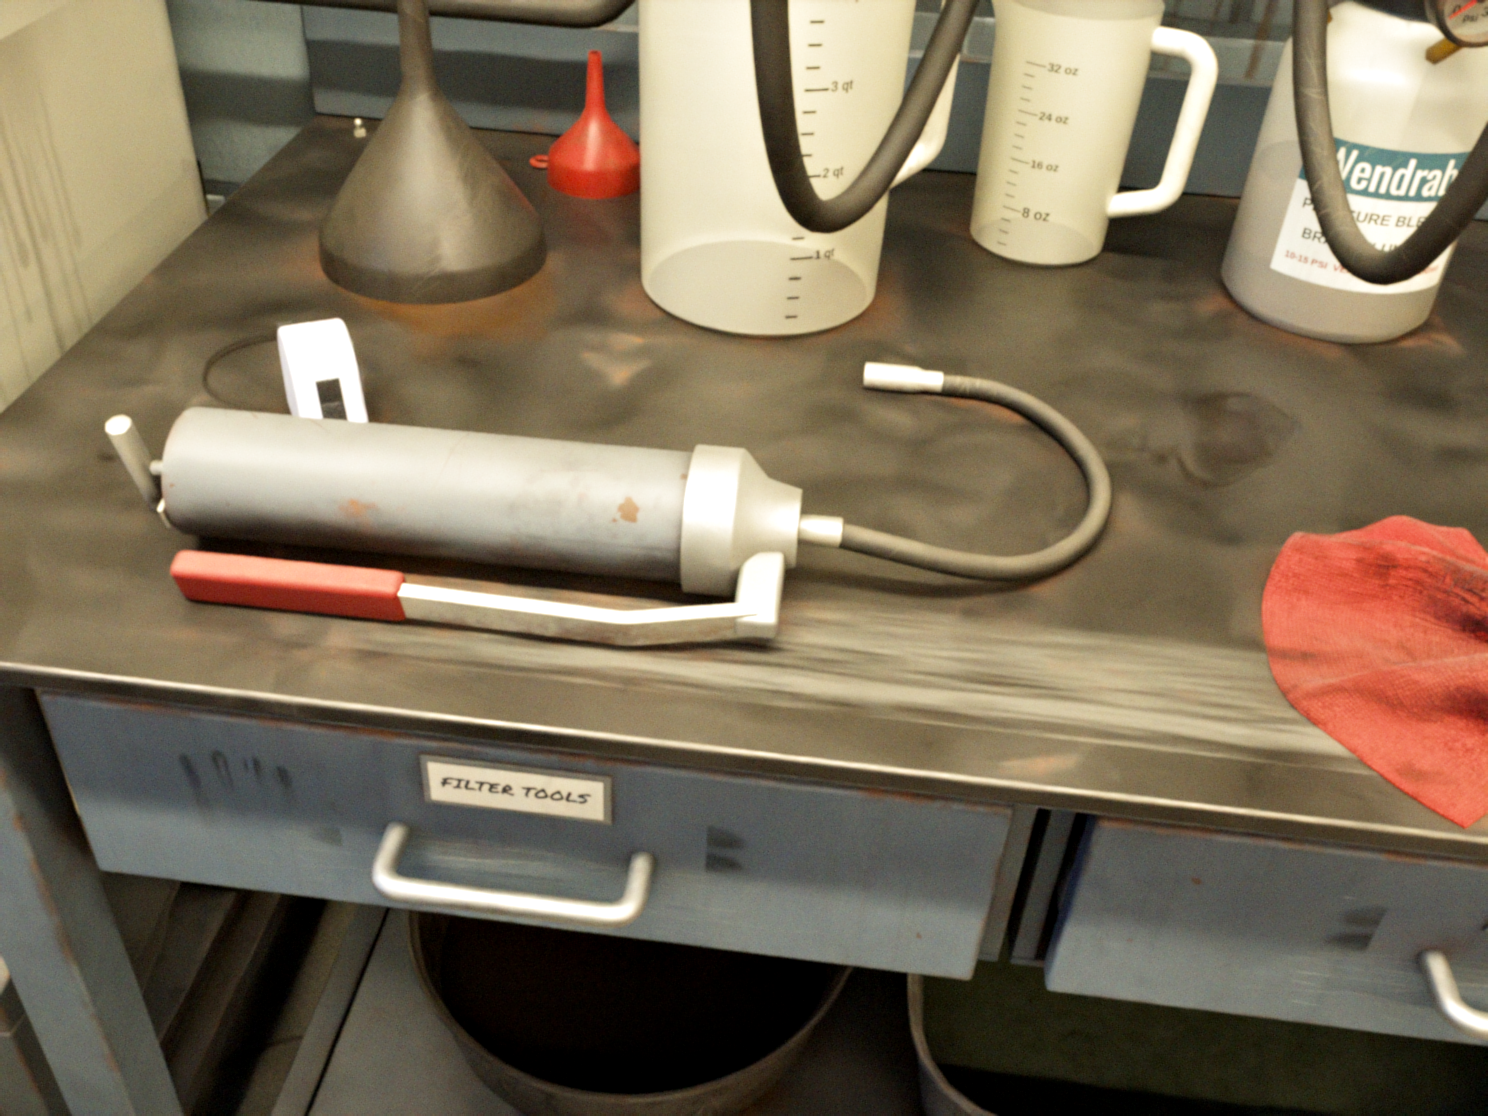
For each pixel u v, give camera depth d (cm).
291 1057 143.5
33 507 67.6
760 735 57.5
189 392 76.9
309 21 107.6
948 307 90.1
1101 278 94.9
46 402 75.3
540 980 123.3
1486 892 60.7
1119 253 98.4
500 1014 120.4
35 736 68.3
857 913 66.4
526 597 64.0
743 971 125.2
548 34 106.1
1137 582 67.3
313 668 59.4
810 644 62.3
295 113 114.9
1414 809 56.0
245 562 60.8
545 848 66.2
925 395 80.8
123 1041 81.2
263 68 112.9
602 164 100.5
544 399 78.3
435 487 61.5
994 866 63.3
